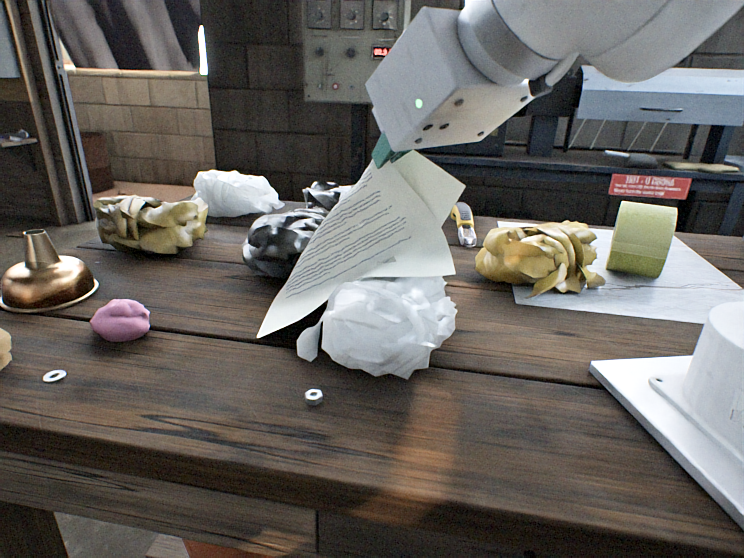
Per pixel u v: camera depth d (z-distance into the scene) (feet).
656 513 0.987
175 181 14.670
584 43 0.925
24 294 1.673
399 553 1.297
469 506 0.993
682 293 2.009
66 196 10.711
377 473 1.063
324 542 1.338
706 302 1.934
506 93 1.124
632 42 0.872
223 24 8.608
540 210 8.861
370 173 1.569
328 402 1.285
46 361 1.421
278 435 1.163
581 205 8.688
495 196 8.917
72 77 14.031
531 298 1.919
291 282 1.813
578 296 1.950
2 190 10.980
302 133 9.146
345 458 1.101
